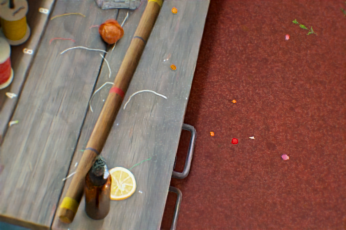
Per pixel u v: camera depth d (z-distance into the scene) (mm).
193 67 1233
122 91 1161
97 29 1250
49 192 1073
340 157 2146
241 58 2299
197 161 2074
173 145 1145
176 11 1292
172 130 1159
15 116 1135
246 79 2257
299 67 2310
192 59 1242
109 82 1194
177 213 1492
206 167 2068
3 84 1133
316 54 2349
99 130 1113
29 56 1174
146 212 1076
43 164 1096
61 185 1081
